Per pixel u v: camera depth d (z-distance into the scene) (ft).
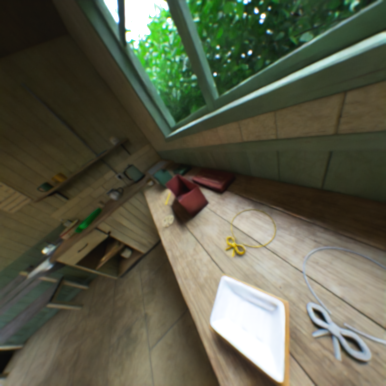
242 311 0.635
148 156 5.495
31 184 3.671
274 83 0.838
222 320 0.631
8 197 3.436
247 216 1.171
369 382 0.354
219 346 0.615
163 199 2.462
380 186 0.667
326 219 0.800
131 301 3.827
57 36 3.023
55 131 3.637
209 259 1.039
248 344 0.508
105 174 4.795
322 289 0.581
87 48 2.890
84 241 3.511
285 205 1.046
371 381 0.354
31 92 3.064
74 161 4.128
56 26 2.817
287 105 0.733
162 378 2.167
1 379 3.679
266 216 1.066
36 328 4.886
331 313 0.505
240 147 1.381
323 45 0.609
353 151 0.667
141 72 2.370
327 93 0.563
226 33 2.299
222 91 3.446
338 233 0.715
